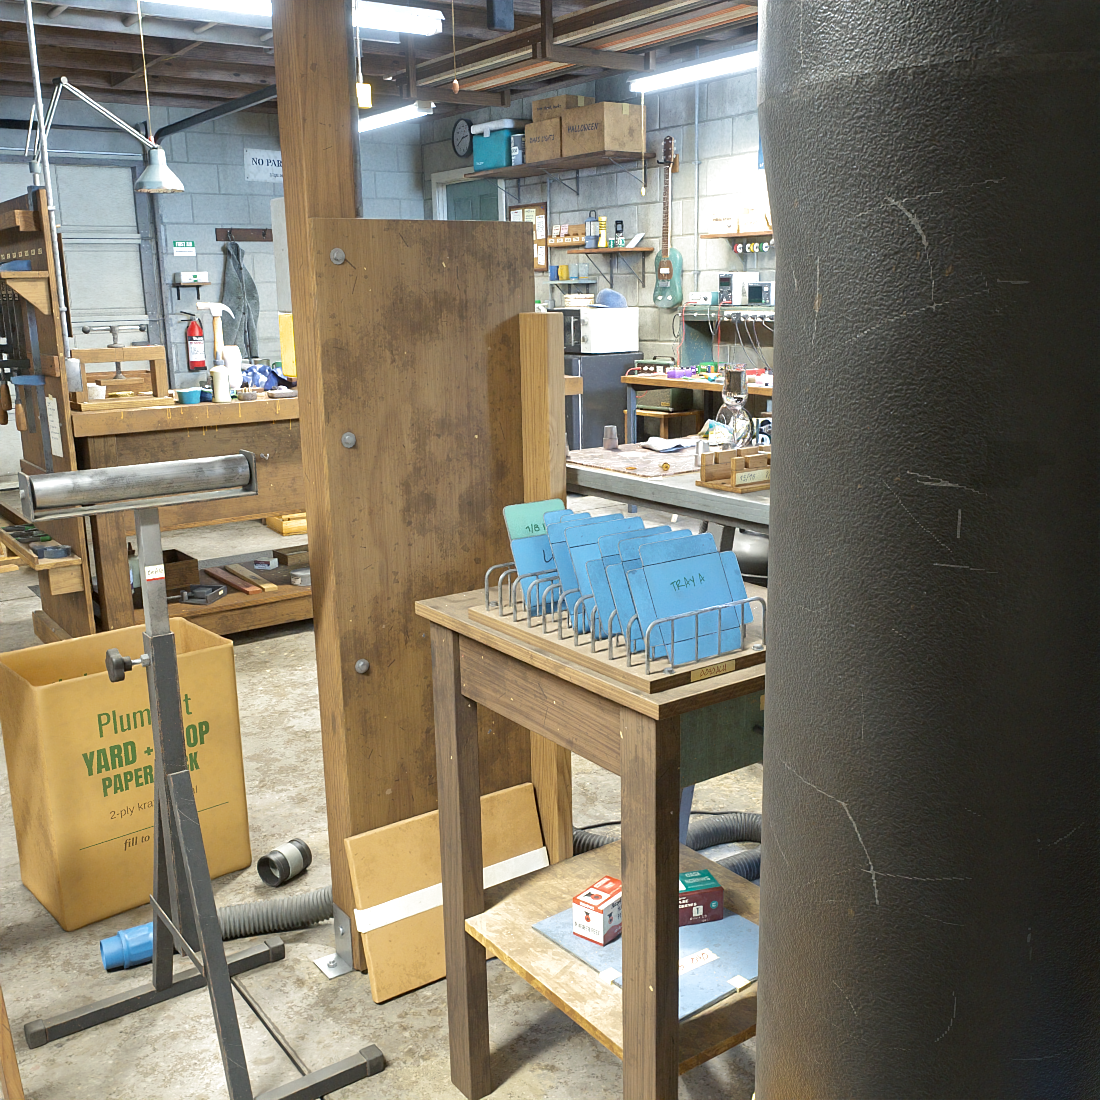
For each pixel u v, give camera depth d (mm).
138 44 6280
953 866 151
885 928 158
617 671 1340
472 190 8605
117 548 3867
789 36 145
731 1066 1897
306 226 1877
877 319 143
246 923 2285
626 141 6764
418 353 2009
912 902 155
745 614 1417
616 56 5263
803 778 165
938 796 150
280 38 1853
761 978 186
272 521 6193
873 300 143
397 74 6142
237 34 5270
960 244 135
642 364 6812
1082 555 140
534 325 2077
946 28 129
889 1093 162
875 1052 162
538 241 7897
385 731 2102
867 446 147
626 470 2105
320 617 2067
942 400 140
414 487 2050
